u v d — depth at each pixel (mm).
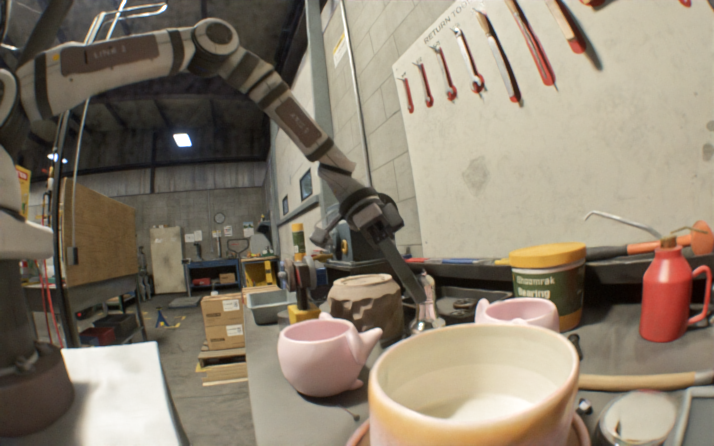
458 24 728
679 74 167
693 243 150
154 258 5955
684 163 206
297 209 2559
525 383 141
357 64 1504
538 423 64
